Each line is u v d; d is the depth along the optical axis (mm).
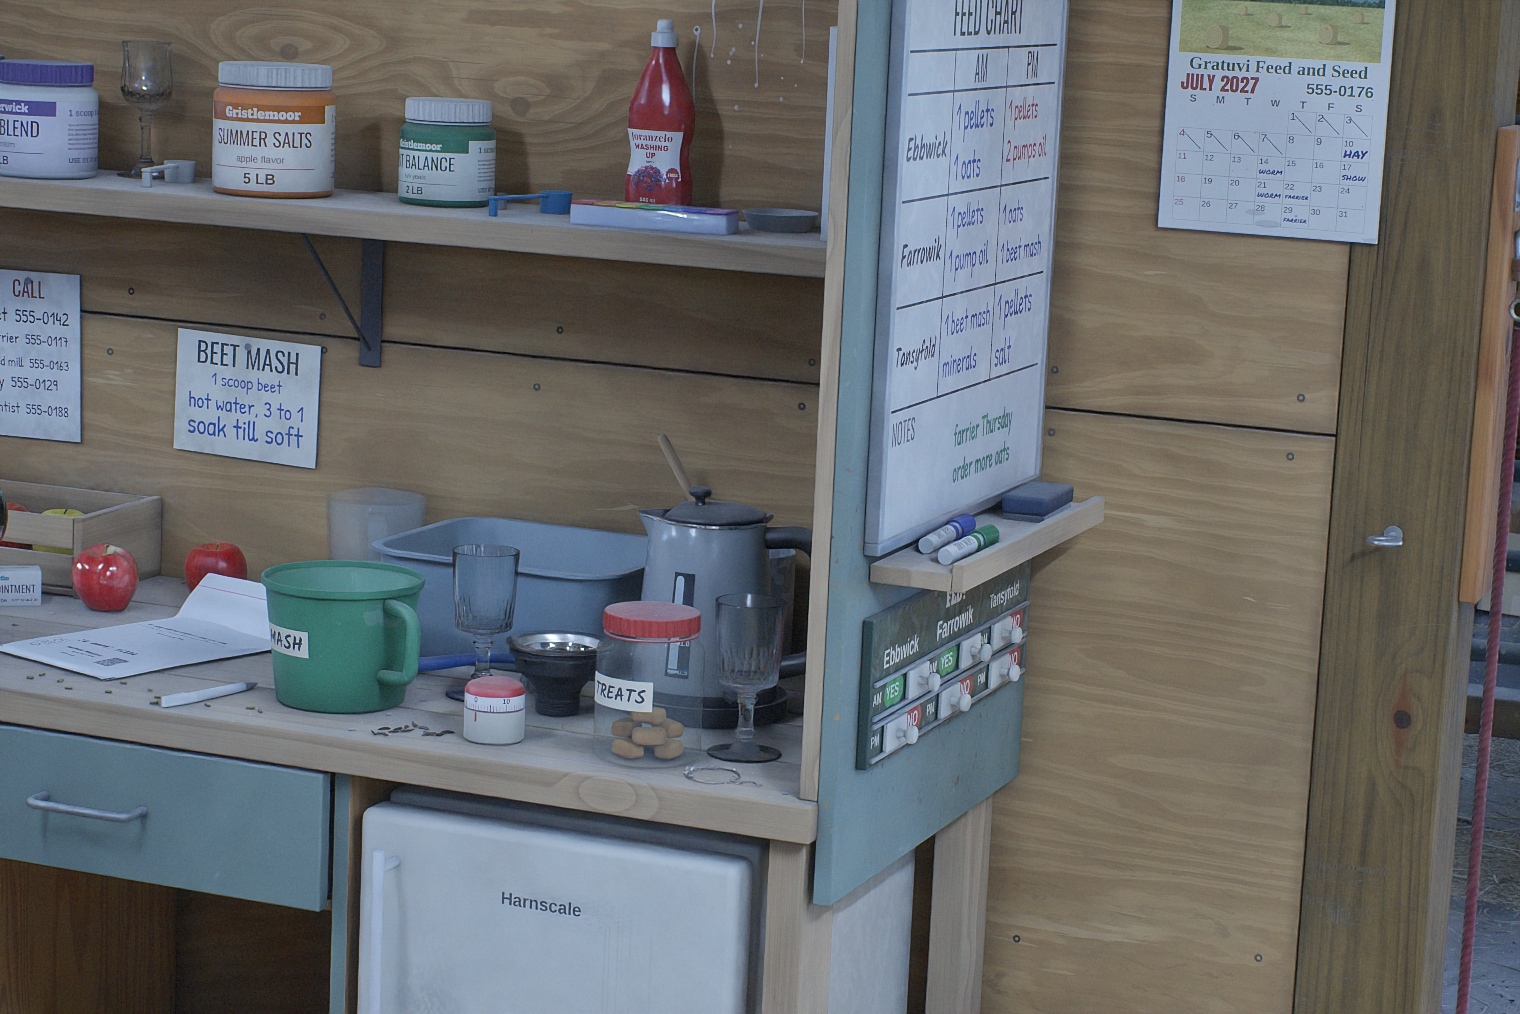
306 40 4031
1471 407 3580
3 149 3971
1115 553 3740
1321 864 3701
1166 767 3753
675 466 3838
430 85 3977
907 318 3260
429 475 4051
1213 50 3610
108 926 4124
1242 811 3727
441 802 3482
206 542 4182
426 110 3828
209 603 3933
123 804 3538
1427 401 3585
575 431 3970
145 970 4216
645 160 3796
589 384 3954
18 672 3648
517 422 3997
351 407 4078
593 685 3714
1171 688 3738
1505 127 3555
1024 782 3819
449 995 3436
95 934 4099
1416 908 3667
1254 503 3673
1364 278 3592
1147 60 3648
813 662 3240
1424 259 3565
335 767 3434
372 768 3418
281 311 4096
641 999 3354
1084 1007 3830
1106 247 3695
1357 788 3673
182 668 3703
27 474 4268
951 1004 3791
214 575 3962
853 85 3144
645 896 3336
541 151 3935
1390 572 3626
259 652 3800
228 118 3849
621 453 3951
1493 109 3519
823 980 3360
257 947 4237
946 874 3771
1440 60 3530
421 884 3430
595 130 3905
